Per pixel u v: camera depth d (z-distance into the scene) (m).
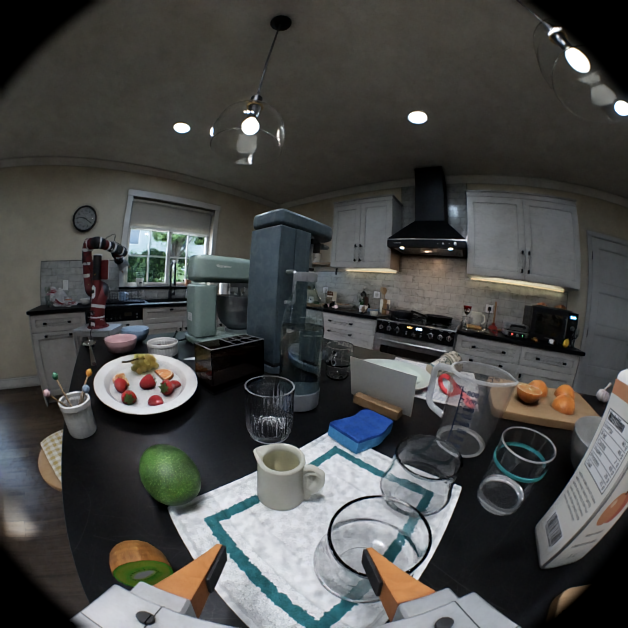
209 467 0.250
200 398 0.431
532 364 1.237
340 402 0.477
